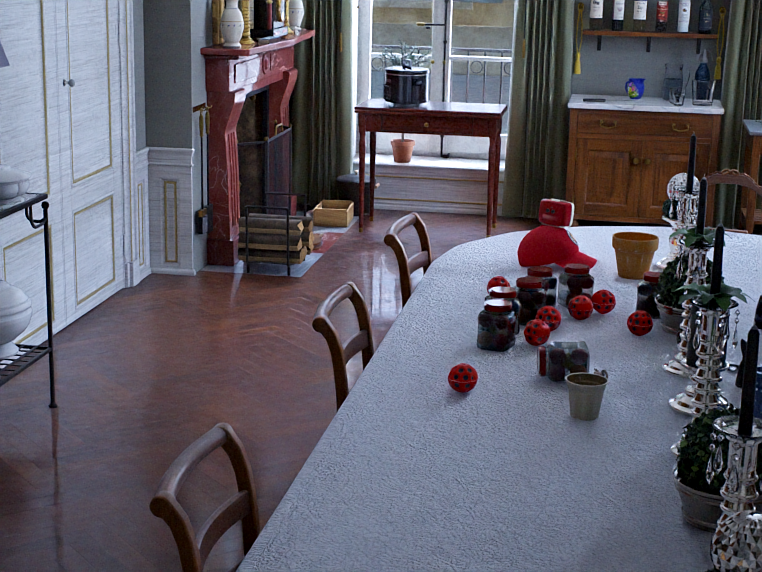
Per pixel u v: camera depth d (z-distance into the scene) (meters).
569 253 4.356
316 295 6.910
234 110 7.326
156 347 6.000
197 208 7.260
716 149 8.153
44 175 5.941
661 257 4.579
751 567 1.752
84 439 4.908
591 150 8.292
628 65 8.618
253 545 2.376
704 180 3.259
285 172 8.205
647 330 3.647
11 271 5.666
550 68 8.545
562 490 2.639
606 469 2.748
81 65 6.252
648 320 3.649
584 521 2.501
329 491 2.602
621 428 2.980
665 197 8.275
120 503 4.370
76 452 4.786
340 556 2.335
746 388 2.034
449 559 2.337
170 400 5.332
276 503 4.396
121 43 6.688
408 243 8.110
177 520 2.202
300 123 8.933
